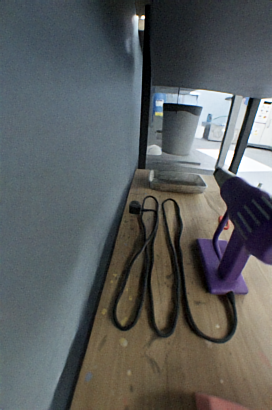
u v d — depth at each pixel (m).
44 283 0.141
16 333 0.101
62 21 0.116
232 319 0.223
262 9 0.125
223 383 0.163
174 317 0.228
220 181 0.312
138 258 0.337
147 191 0.596
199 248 0.348
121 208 0.622
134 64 0.575
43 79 0.107
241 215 0.202
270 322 0.215
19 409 0.113
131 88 0.567
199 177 0.654
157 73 0.361
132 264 0.316
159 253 0.350
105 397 0.152
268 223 0.159
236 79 0.316
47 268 0.146
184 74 0.344
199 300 0.256
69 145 0.169
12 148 0.092
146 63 0.529
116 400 0.151
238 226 0.204
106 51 0.235
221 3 0.116
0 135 0.081
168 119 0.941
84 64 0.169
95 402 0.150
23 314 0.110
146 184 0.647
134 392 0.156
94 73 0.204
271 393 0.161
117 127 0.403
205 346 0.194
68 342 0.196
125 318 0.232
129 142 0.670
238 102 0.706
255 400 0.156
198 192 0.580
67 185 0.176
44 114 0.118
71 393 0.215
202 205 0.524
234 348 0.189
